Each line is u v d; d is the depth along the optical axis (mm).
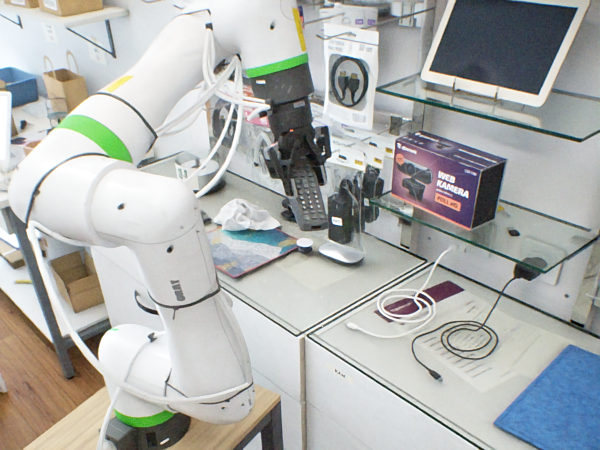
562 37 951
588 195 1115
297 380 1341
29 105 2903
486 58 1044
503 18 1019
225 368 976
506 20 1016
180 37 999
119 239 805
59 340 2509
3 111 2242
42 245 3100
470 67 1066
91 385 2600
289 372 1353
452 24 1088
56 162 830
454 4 1084
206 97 997
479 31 1051
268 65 986
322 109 1476
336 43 1179
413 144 1194
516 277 1204
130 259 1799
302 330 1275
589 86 1031
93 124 880
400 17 1205
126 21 2120
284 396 1422
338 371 1219
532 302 1311
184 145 2185
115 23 2183
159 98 957
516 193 1226
